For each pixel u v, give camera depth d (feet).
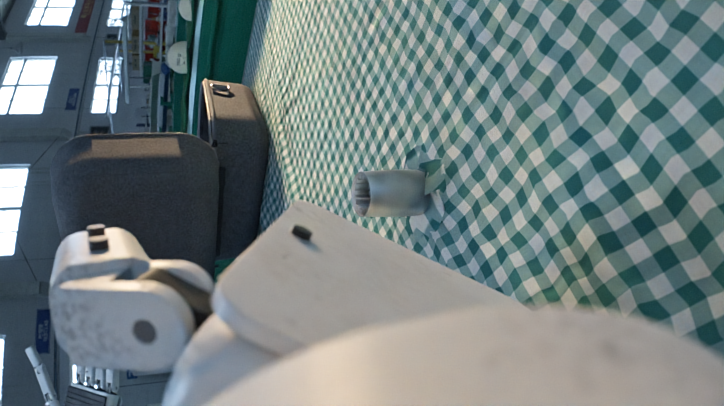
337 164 1.367
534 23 0.626
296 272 0.215
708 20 0.392
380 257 0.331
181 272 0.224
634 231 0.494
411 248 0.969
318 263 0.246
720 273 0.399
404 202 0.852
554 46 0.597
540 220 0.634
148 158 1.646
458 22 0.786
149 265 0.226
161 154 1.680
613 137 0.521
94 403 1.625
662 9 0.440
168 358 0.192
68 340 0.190
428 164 0.888
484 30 0.730
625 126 0.503
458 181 0.817
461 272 0.817
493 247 0.738
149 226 1.740
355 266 0.276
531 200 0.648
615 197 0.519
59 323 0.200
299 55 1.697
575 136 0.574
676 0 0.423
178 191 1.697
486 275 0.756
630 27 0.483
